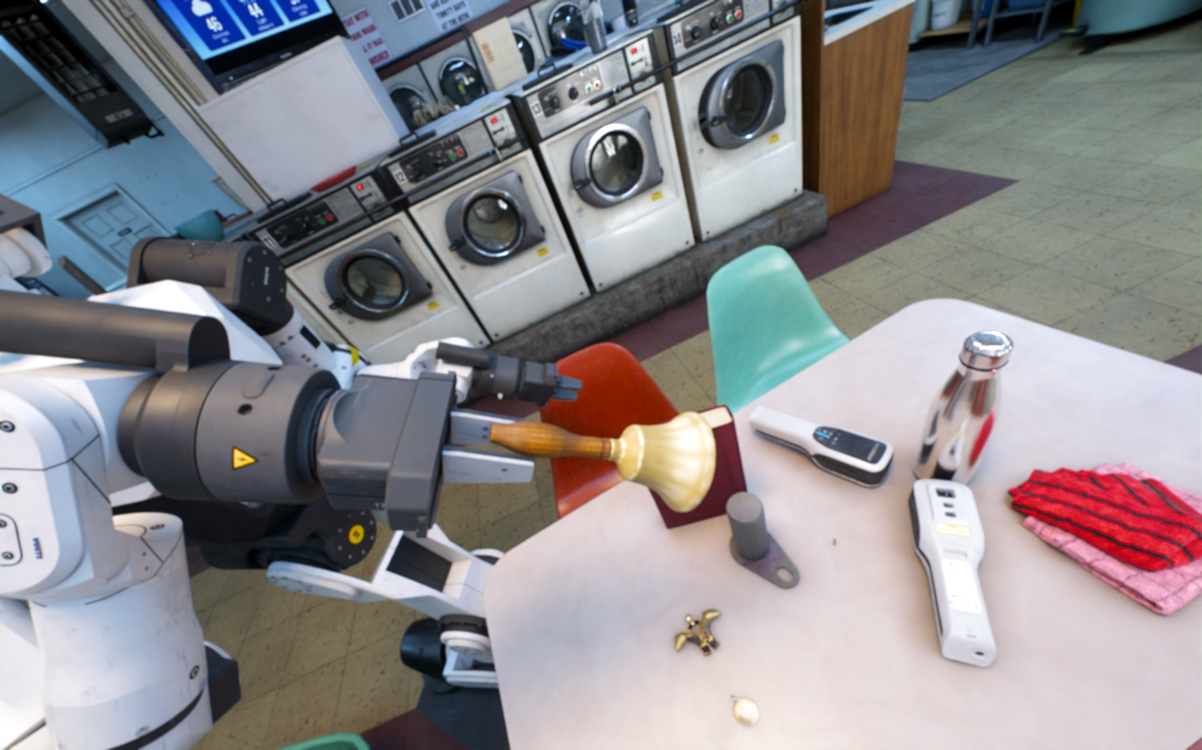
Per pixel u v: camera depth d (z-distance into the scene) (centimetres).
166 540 26.0
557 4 563.4
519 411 235.3
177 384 21.9
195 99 220.4
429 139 184.4
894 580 54.7
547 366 81.6
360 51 220.0
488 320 240.8
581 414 112.5
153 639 26.0
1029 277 175.2
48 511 19.7
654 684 56.0
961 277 188.7
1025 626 47.3
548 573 73.3
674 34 183.6
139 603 25.1
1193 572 44.2
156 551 25.3
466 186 198.1
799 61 202.9
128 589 24.5
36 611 23.1
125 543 23.1
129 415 21.7
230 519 51.4
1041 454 59.0
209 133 228.5
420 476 23.5
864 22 202.9
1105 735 40.0
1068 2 353.0
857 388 77.7
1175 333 137.7
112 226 586.8
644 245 238.6
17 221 37.9
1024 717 42.6
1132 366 63.1
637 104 196.7
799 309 118.9
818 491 66.6
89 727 24.7
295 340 70.5
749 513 55.0
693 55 186.7
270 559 67.3
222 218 577.2
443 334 238.6
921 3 406.1
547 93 184.2
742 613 58.2
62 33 274.1
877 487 63.8
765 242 244.4
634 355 234.3
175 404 21.5
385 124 209.6
